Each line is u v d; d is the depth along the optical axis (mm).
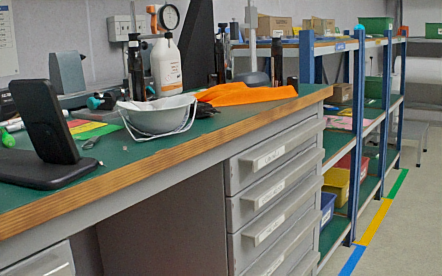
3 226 345
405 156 2981
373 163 2470
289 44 1149
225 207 737
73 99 831
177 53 972
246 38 1517
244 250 782
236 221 742
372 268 1595
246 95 829
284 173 847
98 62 1061
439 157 2904
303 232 952
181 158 553
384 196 2293
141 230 907
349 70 2940
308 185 973
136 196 516
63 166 436
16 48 858
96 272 1133
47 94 394
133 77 686
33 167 436
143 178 495
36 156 479
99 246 1042
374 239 1824
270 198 773
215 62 1067
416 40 3280
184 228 815
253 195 742
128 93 813
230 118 687
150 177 534
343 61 2796
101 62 1069
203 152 627
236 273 767
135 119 580
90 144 564
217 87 889
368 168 2387
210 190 744
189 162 601
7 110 759
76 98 837
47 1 906
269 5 1807
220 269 782
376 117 1951
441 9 3477
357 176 1735
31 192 390
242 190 753
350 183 1736
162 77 935
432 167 2704
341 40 1380
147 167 499
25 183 400
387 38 1997
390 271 1559
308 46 1110
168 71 942
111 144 559
